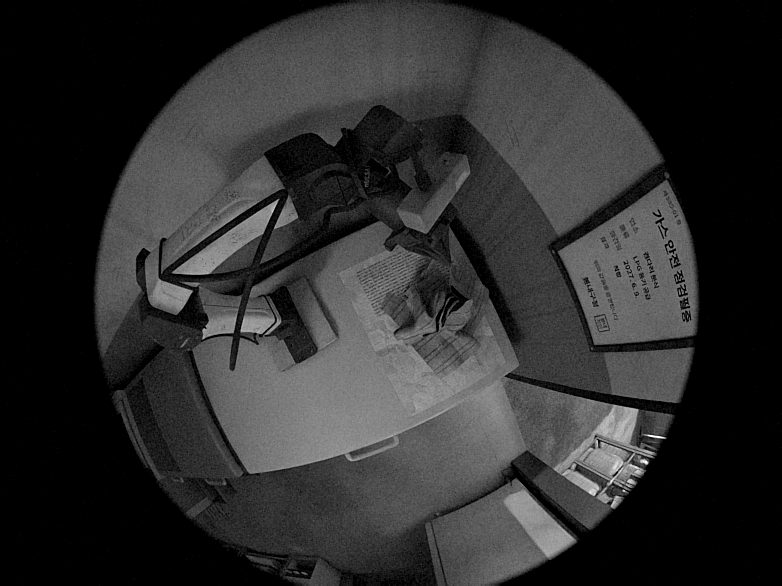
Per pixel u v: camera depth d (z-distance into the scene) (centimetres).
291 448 52.7
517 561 38.1
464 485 124.7
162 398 48.9
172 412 48.4
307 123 29.1
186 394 50.6
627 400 24.5
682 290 10.3
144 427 43.8
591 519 31.9
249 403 54.5
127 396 45.4
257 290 60.2
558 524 48.5
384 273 61.5
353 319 59.4
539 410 134.7
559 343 47.2
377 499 122.0
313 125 30.2
